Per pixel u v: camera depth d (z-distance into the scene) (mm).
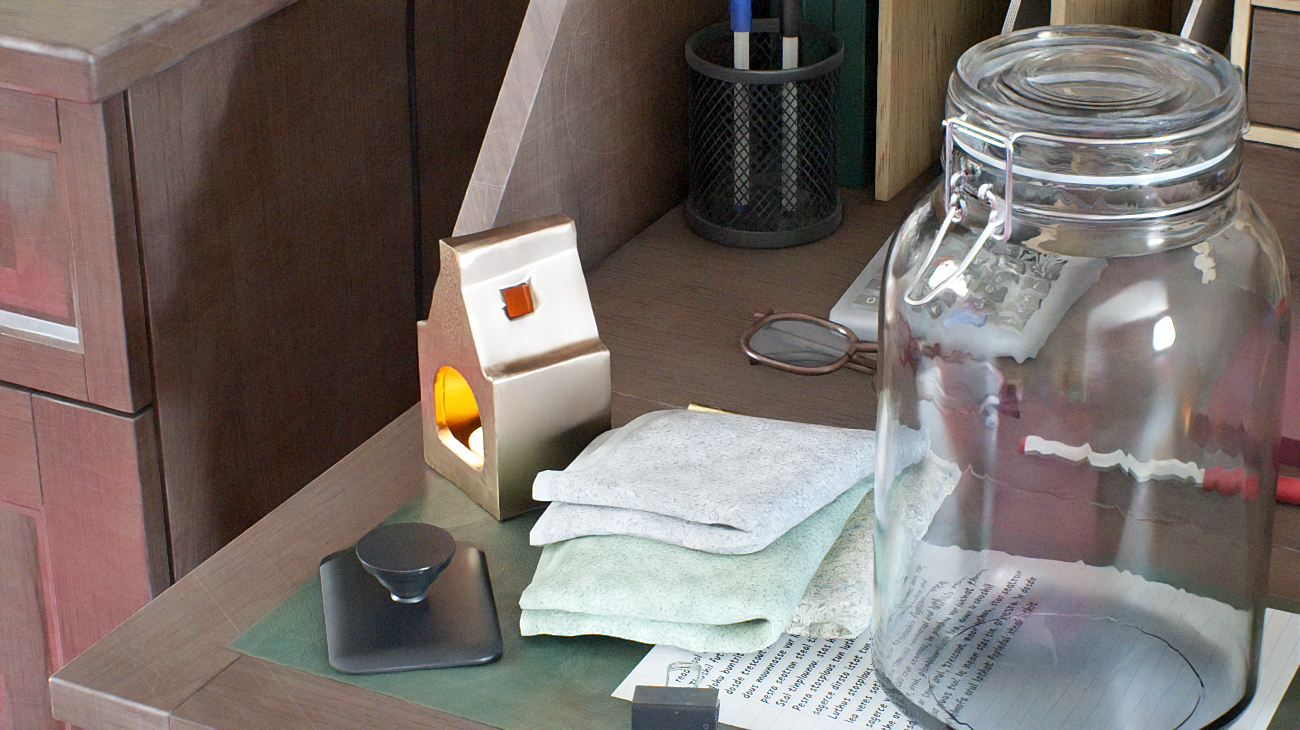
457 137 1840
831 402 1396
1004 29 1551
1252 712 1153
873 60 1602
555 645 1205
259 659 1200
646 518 1219
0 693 1748
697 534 1205
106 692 1180
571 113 1485
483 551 1270
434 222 1836
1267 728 1143
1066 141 1018
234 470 1696
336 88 1710
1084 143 1016
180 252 1608
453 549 1219
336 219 1738
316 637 1214
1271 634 1204
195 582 1256
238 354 1676
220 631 1220
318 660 1198
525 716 1158
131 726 1178
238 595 1246
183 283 1616
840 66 1556
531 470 1296
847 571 1213
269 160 1665
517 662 1194
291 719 1160
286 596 1245
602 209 1535
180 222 1603
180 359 1628
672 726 1134
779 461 1243
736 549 1196
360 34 1721
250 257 1668
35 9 1547
